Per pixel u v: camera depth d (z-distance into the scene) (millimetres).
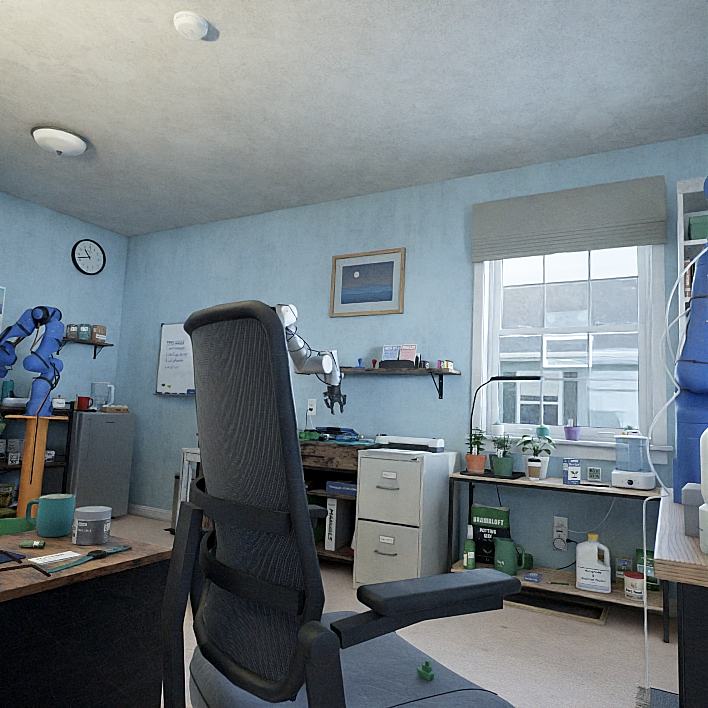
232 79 2588
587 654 2212
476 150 3161
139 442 4690
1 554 1158
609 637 2401
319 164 3428
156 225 4725
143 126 3061
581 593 2551
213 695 871
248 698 840
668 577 669
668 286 2882
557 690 1902
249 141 3176
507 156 3216
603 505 2912
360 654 1026
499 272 3462
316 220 4047
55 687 1028
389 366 3444
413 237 3642
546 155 3184
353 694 891
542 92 2581
